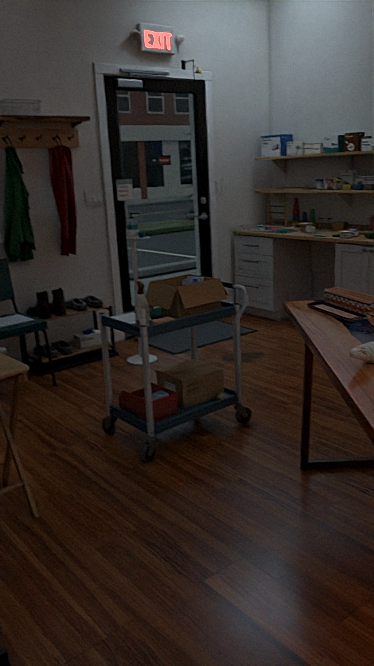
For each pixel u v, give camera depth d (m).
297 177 5.474
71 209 4.382
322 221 5.353
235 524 2.357
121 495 2.609
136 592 2.004
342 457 2.846
